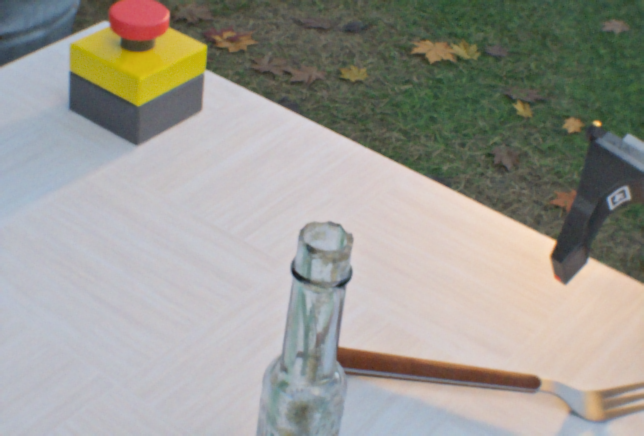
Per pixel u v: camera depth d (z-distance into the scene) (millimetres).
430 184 843
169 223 774
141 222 772
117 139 844
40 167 807
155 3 843
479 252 787
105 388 651
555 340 725
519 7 2845
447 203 827
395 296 742
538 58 2649
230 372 673
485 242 796
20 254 733
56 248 741
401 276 758
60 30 2386
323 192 821
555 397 685
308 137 873
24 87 885
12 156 814
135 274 731
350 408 661
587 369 707
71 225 761
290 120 889
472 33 2703
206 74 928
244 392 662
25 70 905
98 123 853
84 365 664
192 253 753
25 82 891
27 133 838
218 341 692
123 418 635
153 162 827
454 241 793
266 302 724
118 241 754
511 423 665
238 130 870
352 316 722
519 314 741
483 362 703
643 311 756
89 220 768
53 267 727
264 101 906
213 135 862
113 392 650
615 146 738
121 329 690
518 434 659
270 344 695
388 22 2694
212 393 658
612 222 2173
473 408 671
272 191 815
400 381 682
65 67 914
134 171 816
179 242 760
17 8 2233
